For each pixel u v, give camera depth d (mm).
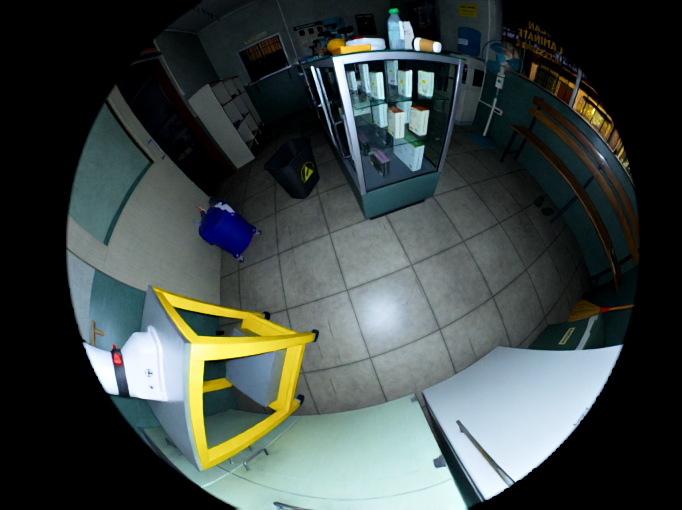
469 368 544
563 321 460
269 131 2259
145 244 450
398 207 993
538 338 498
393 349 731
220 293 1033
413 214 1052
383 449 228
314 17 880
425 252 928
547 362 193
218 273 1080
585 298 402
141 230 427
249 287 1015
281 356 564
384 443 257
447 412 322
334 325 835
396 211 1082
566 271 593
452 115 489
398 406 471
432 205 1059
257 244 1165
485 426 163
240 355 291
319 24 1035
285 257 1070
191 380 144
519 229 853
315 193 1283
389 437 282
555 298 564
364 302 866
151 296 223
